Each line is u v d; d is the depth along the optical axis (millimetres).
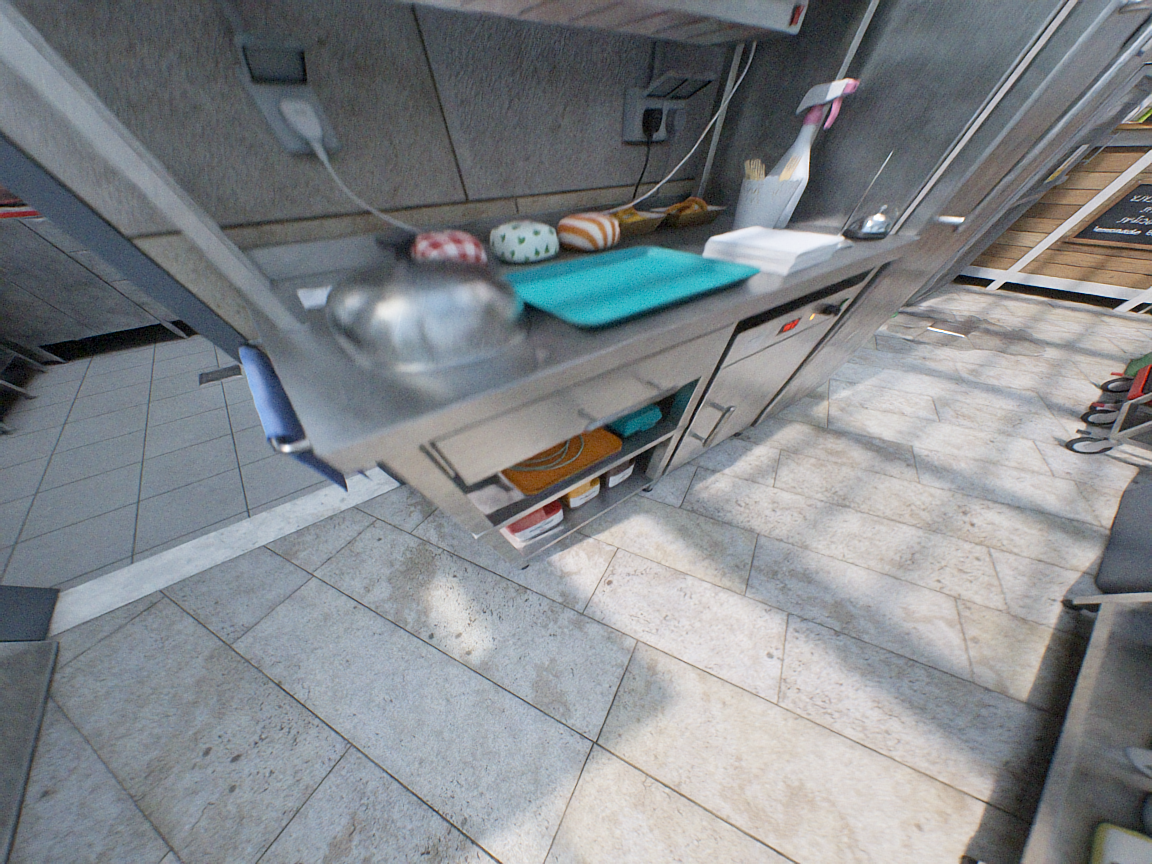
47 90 227
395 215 621
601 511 980
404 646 835
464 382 307
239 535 1087
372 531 1088
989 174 652
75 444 1456
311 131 451
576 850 587
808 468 1247
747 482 1204
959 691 741
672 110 720
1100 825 524
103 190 430
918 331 2077
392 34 467
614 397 443
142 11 362
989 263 2502
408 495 1197
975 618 850
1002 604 874
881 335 2048
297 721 730
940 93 567
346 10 432
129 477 1298
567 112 654
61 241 1693
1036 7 469
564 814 621
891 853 577
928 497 1135
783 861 573
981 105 547
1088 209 2072
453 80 534
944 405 1512
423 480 370
